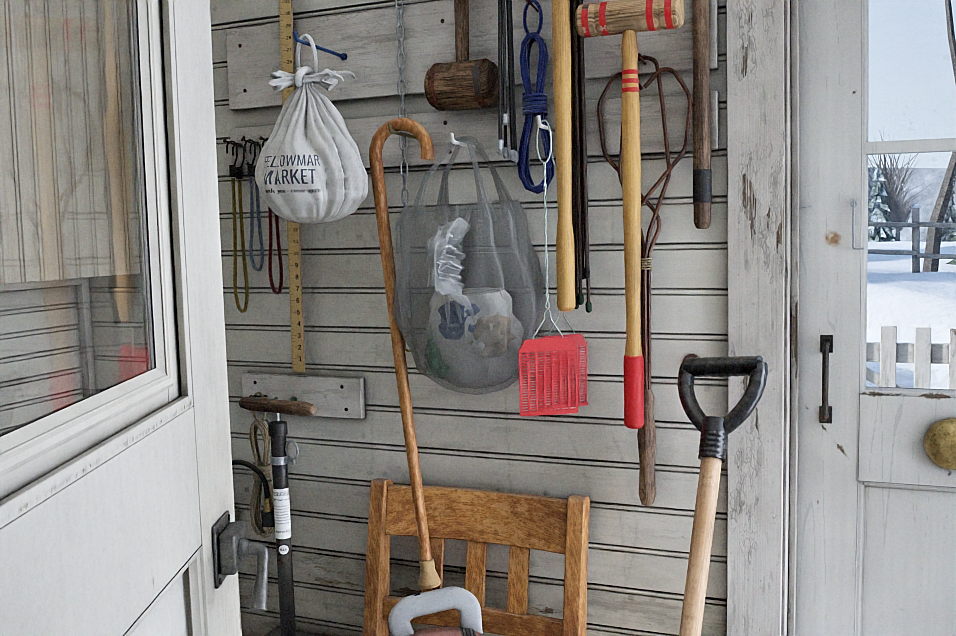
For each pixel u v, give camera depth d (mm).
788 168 1602
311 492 2036
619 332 1749
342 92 1893
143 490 604
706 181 1604
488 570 1896
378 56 1854
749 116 1596
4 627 422
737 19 1589
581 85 1658
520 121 1754
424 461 1922
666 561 1746
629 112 1583
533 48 1731
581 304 1679
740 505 1664
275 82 1730
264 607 749
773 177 1591
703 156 1601
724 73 1624
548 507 1773
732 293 1636
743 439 1652
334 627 2049
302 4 1931
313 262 1979
